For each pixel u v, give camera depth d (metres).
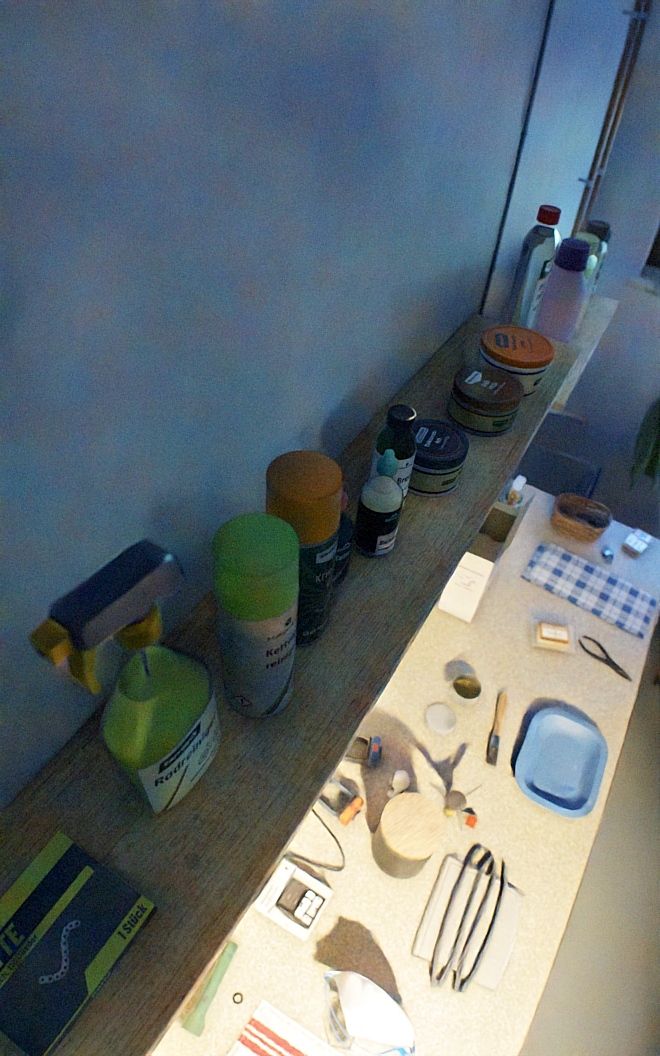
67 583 0.446
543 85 0.944
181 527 0.553
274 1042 0.942
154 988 0.403
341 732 0.549
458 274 0.961
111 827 0.480
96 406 0.398
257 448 0.617
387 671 0.595
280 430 0.645
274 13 0.375
